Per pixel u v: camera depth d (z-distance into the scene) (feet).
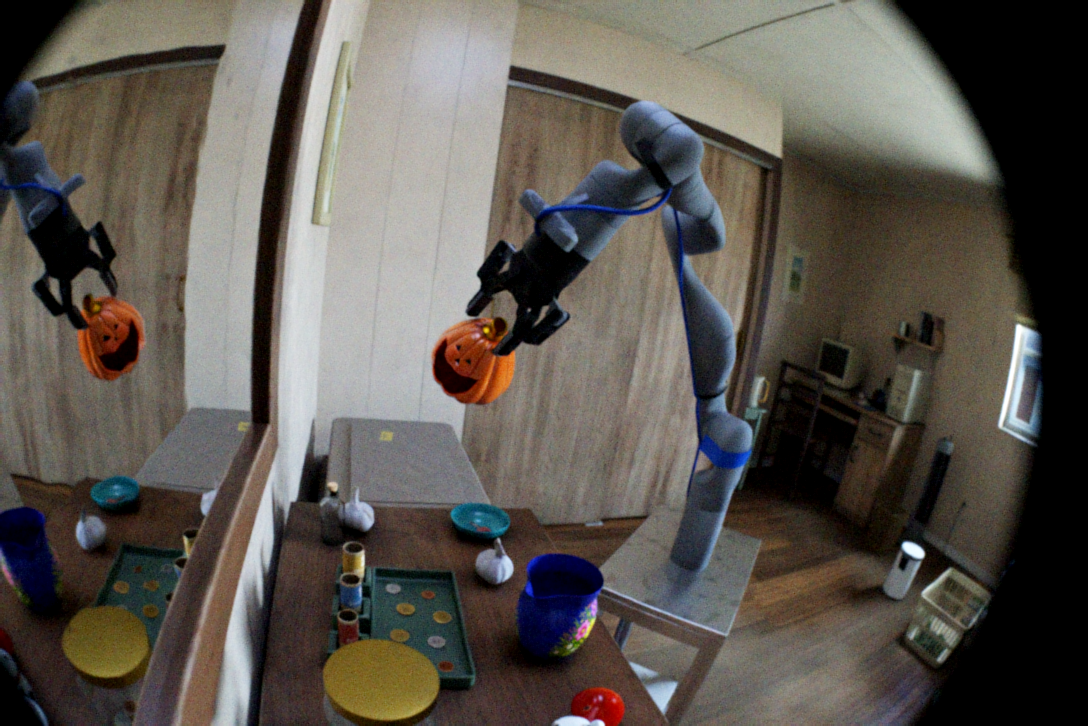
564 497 8.302
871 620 5.625
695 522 3.200
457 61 5.220
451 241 5.830
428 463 4.661
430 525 2.904
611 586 3.035
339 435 5.000
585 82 6.501
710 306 2.741
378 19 4.845
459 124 5.459
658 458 8.700
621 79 6.589
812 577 7.036
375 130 5.267
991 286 6.436
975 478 6.803
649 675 4.074
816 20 3.953
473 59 5.251
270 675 1.580
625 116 1.714
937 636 4.234
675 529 3.829
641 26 6.011
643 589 3.015
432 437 5.286
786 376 11.562
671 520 3.975
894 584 6.092
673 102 6.854
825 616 5.929
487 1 5.040
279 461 2.743
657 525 3.877
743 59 6.046
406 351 6.062
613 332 7.701
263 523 2.154
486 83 5.375
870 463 8.731
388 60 5.042
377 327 5.906
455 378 2.471
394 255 5.726
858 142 7.392
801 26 4.285
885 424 8.404
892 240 9.577
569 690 1.754
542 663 1.905
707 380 2.943
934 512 7.929
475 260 5.955
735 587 3.039
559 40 6.232
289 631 1.849
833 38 4.168
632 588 3.022
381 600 2.163
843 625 5.639
